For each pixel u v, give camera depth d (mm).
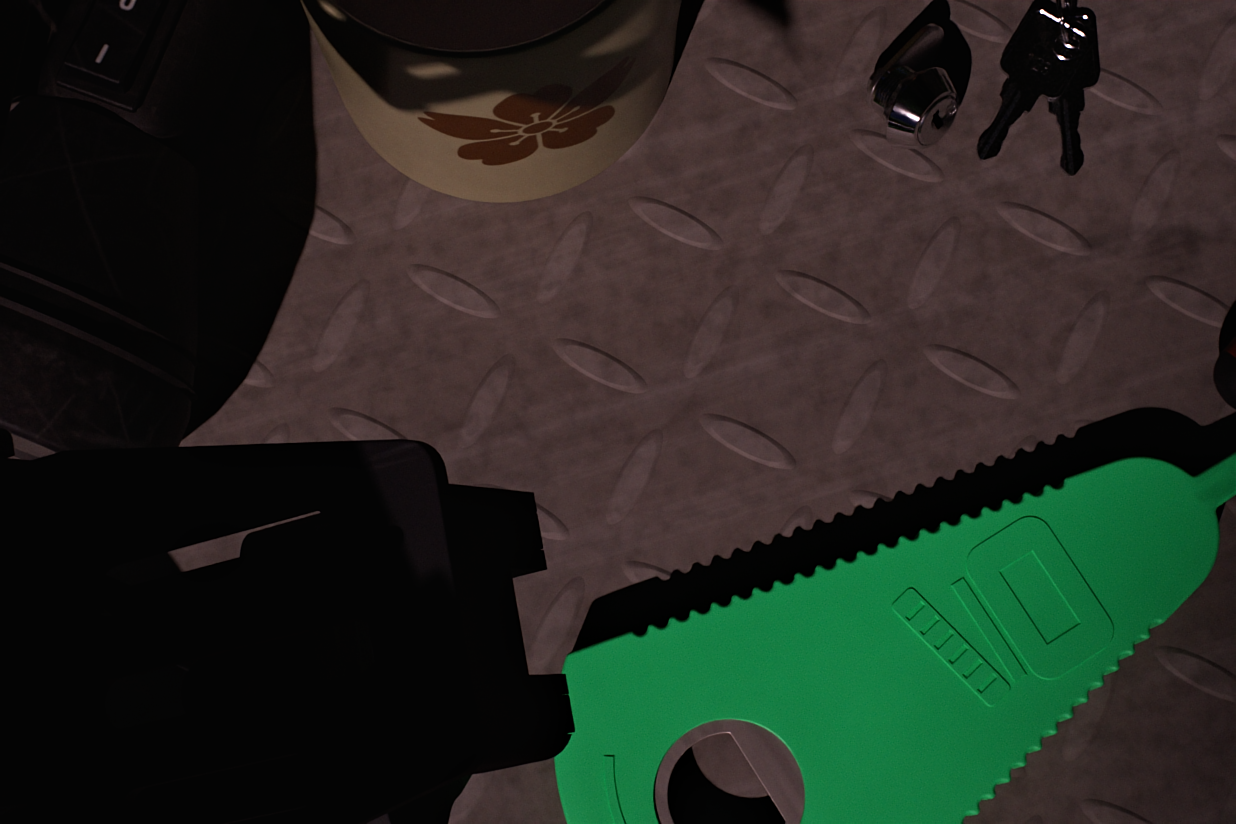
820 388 648
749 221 657
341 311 653
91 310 571
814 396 647
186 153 617
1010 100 659
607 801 611
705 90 664
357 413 648
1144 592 620
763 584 638
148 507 317
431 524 297
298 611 304
